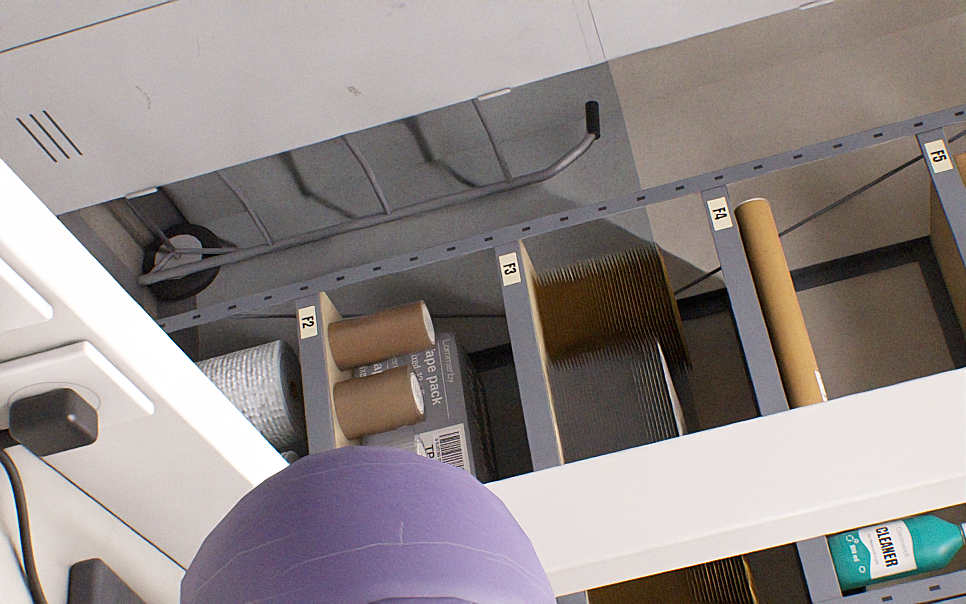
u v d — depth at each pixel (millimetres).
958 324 3077
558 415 2765
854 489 1096
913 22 3462
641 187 3453
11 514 869
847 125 3396
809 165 3371
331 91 2682
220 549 72
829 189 3328
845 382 3102
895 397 1122
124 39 2492
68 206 2855
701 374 3191
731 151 3439
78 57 2512
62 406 821
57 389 832
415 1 2517
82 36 2471
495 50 2653
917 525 2482
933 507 1128
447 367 3019
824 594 2420
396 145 3569
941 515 2921
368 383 2856
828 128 3405
